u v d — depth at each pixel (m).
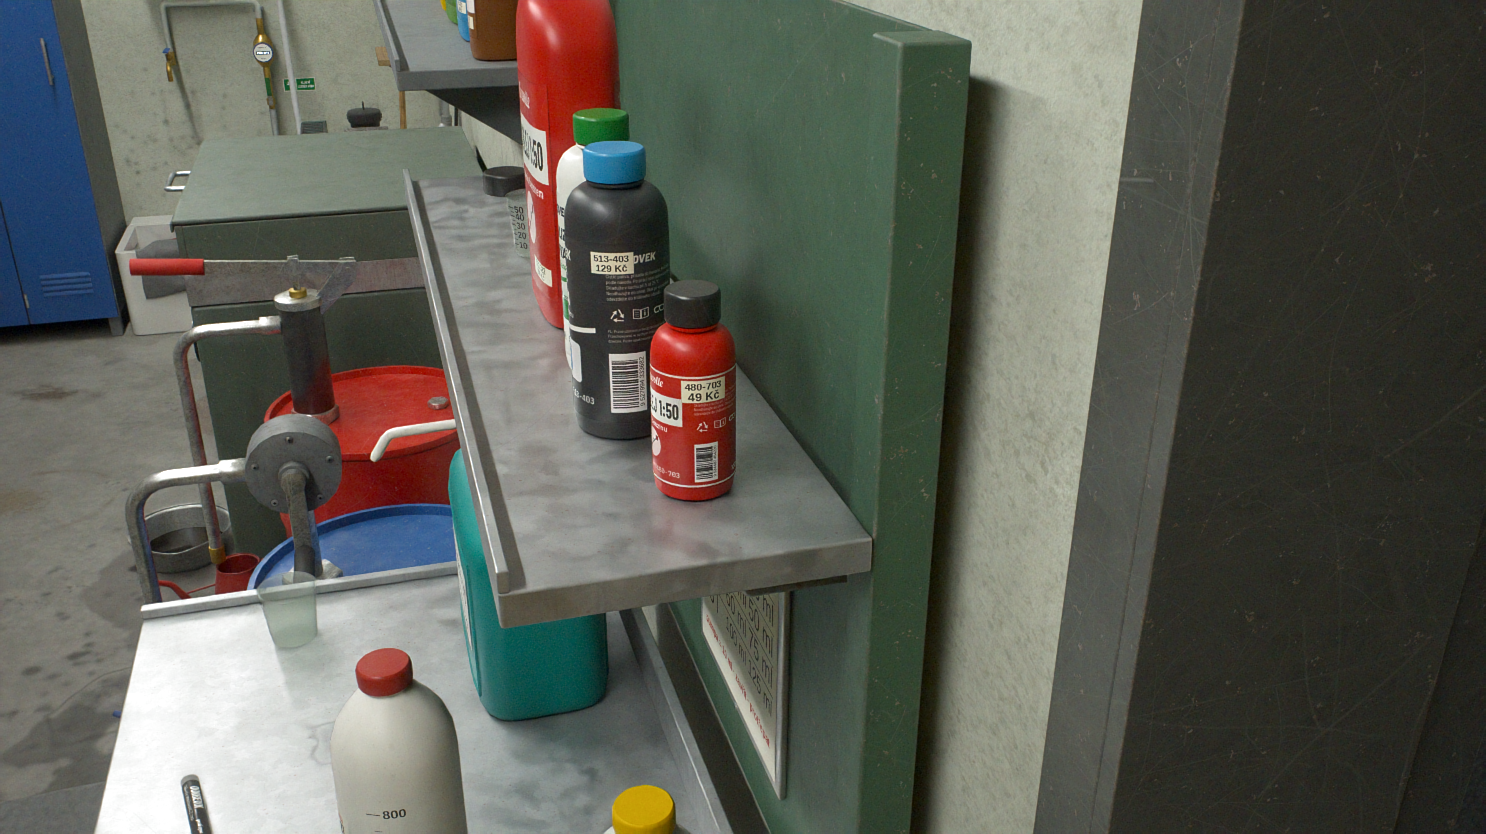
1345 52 0.421
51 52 4.231
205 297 2.534
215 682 1.277
